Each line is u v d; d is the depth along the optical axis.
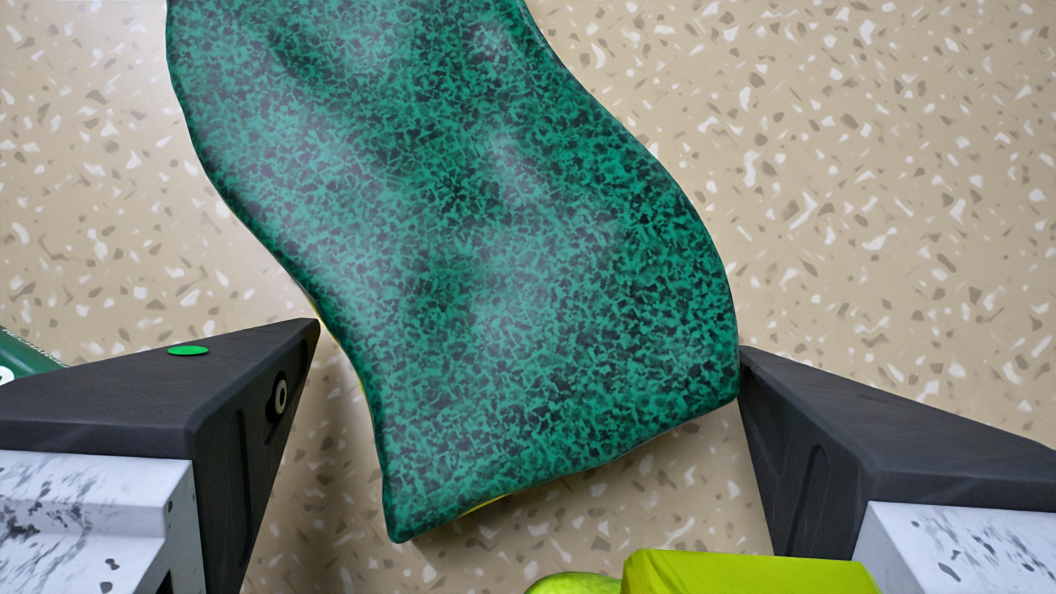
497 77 0.144
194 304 0.160
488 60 0.145
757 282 0.166
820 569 0.073
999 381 0.164
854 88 0.176
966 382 0.164
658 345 0.134
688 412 0.132
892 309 0.166
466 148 0.141
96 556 0.081
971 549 0.085
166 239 0.163
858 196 0.171
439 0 0.145
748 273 0.166
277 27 0.143
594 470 0.157
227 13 0.143
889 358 0.164
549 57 0.145
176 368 0.109
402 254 0.136
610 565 0.154
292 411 0.132
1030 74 0.178
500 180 0.141
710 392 0.132
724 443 0.159
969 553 0.085
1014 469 0.093
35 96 0.168
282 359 0.124
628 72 0.174
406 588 0.151
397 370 0.132
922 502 0.092
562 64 0.145
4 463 0.088
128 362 0.111
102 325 0.159
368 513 0.154
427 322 0.134
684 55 0.176
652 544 0.155
